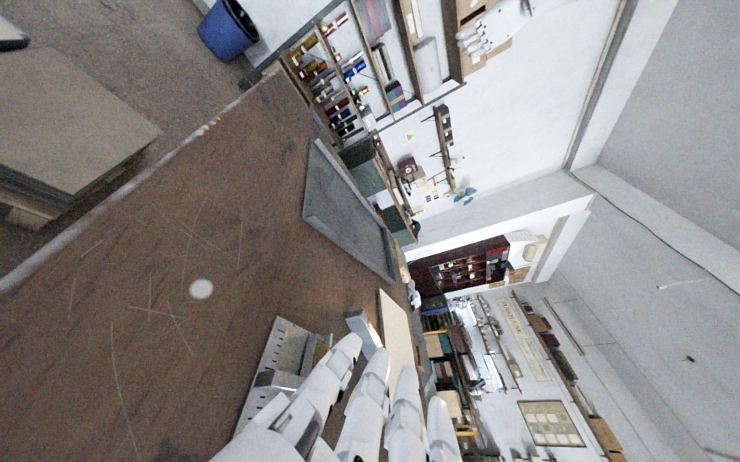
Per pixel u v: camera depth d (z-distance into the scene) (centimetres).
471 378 280.4
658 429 349.9
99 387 6.7
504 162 286.5
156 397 7.8
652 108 201.0
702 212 192.9
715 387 237.5
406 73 197.7
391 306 36.5
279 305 14.6
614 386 398.2
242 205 14.6
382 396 8.2
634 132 223.6
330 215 27.0
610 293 343.8
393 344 30.9
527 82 209.8
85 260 7.4
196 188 12.0
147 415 7.4
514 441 424.8
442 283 501.5
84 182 55.6
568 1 34.8
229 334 10.9
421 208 352.2
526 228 365.5
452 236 323.7
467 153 271.6
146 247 9.0
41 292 6.4
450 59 184.2
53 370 6.1
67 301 6.7
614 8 170.4
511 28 43.0
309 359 14.3
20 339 5.8
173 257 9.8
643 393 353.5
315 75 184.7
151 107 100.6
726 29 144.9
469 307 595.9
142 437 7.2
